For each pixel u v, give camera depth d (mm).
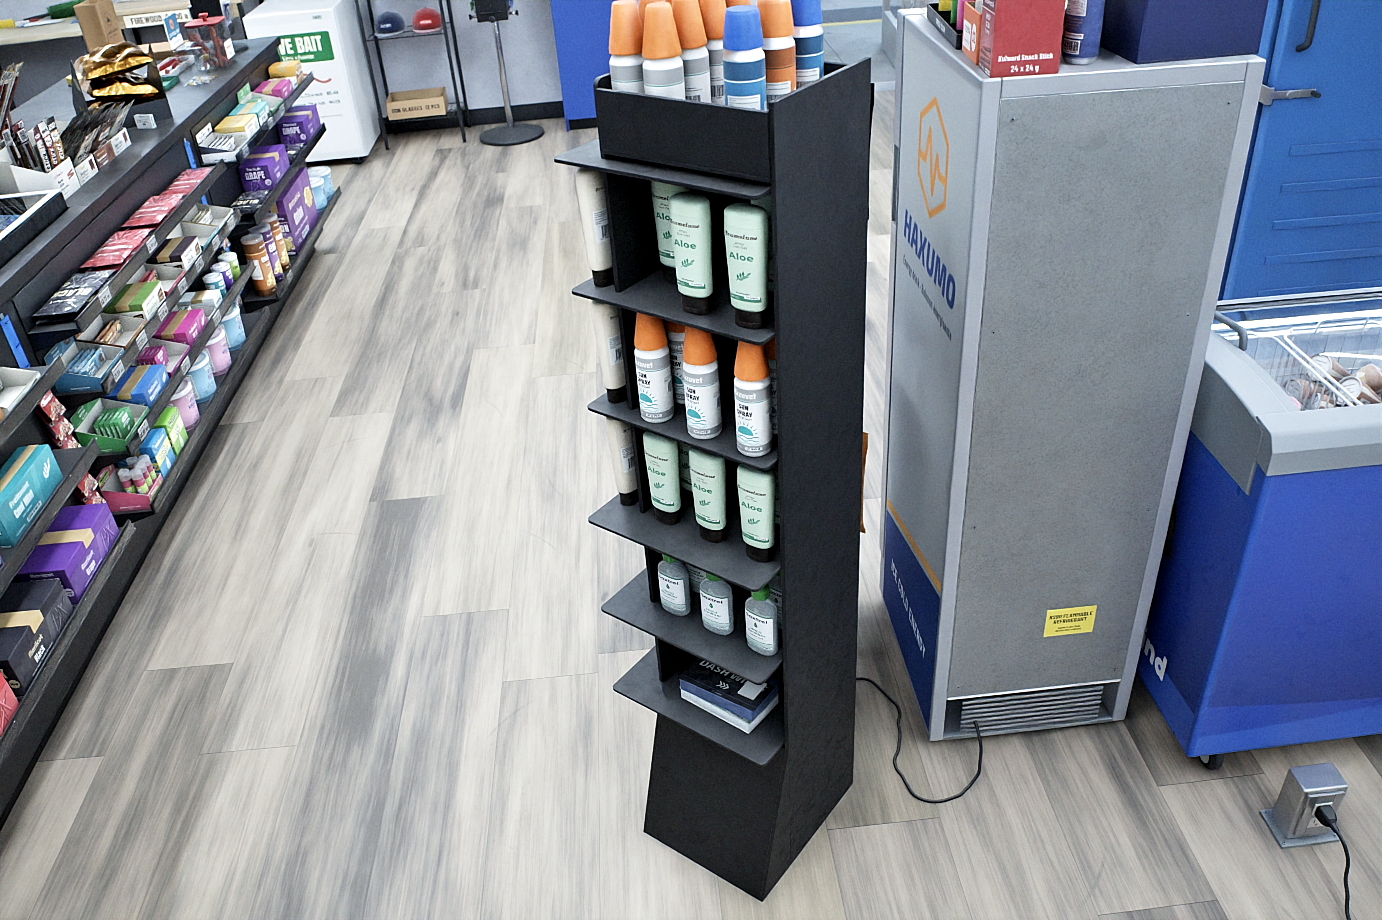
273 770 2401
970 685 2222
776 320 1468
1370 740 2257
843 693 2069
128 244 2854
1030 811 2178
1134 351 1815
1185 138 1616
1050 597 2105
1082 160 1625
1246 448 1803
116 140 3203
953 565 2044
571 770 2350
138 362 3013
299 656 2710
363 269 4785
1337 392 2076
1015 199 1652
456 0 6167
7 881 2187
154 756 2457
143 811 2324
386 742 2451
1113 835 2115
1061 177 1637
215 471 3466
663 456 1738
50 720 2451
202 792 2360
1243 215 3361
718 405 1635
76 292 2598
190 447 3056
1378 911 1930
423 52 6310
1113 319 1778
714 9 1447
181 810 2321
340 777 2373
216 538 3157
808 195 1432
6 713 2096
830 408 1668
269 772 2397
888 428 2431
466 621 2781
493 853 2182
